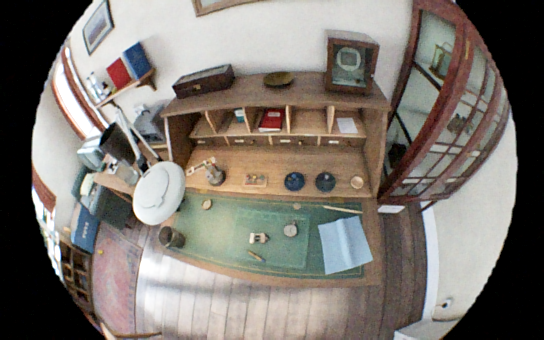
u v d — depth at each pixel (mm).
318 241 549
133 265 1148
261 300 989
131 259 1188
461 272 405
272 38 577
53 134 691
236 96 606
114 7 255
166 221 657
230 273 514
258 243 570
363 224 555
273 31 550
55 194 745
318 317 853
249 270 517
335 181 677
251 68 710
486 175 398
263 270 512
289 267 507
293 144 808
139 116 797
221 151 858
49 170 630
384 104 488
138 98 874
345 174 689
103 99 722
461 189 669
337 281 455
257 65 695
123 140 800
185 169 821
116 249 1244
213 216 653
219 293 1035
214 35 569
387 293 841
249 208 655
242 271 517
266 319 889
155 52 608
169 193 348
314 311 890
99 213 965
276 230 591
